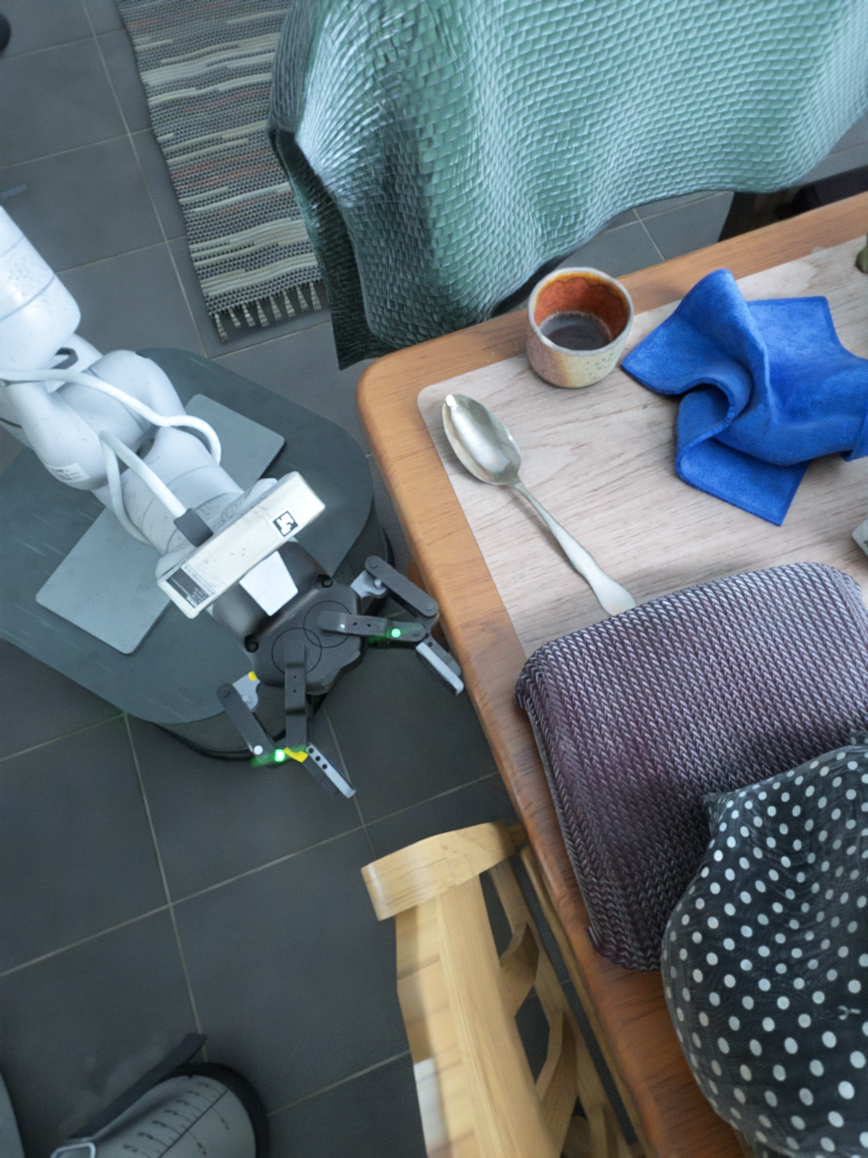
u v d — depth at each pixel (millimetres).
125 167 1644
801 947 382
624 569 559
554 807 505
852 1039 339
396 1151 1052
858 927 364
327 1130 1061
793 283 642
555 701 482
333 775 474
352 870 1170
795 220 665
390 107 595
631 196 780
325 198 737
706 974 386
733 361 606
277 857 1178
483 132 601
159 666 972
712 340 616
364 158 645
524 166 685
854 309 632
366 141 630
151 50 1742
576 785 469
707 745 471
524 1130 379
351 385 1459
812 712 476
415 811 1197
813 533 567
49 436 520
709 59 682
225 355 1487
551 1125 440
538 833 501
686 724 474
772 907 402
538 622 547
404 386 615
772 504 570
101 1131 829
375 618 500
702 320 611
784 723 477
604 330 610
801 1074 342
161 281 1545
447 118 581
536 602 552
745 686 483
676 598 505
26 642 985
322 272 820
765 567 558
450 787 1209
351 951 1133
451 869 372
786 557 561
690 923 403
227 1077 1044
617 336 595
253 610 485
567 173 707
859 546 563
